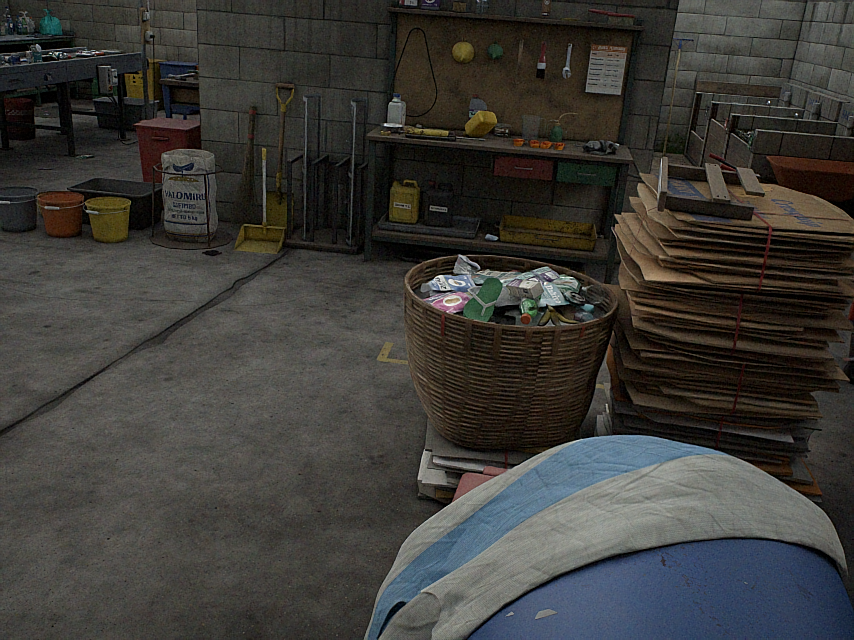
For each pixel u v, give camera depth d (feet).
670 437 8.936
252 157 18.499
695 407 8.686
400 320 14.358
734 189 9.472
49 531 8.313
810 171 20.668
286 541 8.416
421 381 9.123
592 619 3.265
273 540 8.417
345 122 18.294
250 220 18.658
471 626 3.579
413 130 16.407
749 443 8.836
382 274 16.649
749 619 3.291
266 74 18.169
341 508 9.017
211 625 7.251
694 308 8.419
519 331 8.185
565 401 8.789
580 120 17.437
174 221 17.518
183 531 8.456
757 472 4.313
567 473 4.323
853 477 10.409
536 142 16.700
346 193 18.704
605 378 12.682
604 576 3.499
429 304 8.593
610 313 8.721
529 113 17.537
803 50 30.888
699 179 9.803
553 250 16.753
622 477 4.148
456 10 16.658
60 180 22.196
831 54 27.733
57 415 10.484
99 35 35.486
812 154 22.464
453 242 16.973
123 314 13.748
